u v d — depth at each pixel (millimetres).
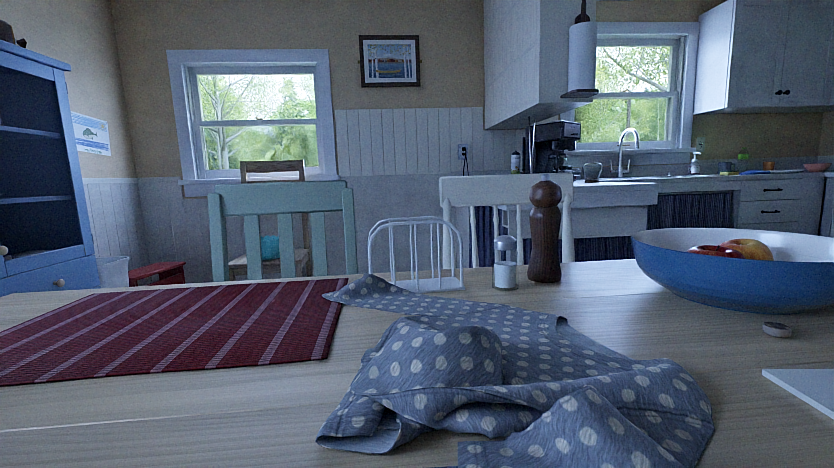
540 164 2274
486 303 512
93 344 419
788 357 346
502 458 228
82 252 1650
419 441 253
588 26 1605
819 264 384
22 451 256
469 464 224
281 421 279
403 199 2799
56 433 274
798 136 3018
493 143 2789
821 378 302
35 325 484
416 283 609
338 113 2657
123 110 2509
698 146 2948
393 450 245
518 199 1097
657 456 205
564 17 1718
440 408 252
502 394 254
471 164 2798
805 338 383
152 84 2531
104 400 314
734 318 439
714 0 2793
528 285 595
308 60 2579
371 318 477
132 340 427
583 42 1618
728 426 257
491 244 2428
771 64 2592
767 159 3015
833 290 394
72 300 597
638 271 655
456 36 2663
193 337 429
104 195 2299
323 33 2581
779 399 285
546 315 448
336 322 461
